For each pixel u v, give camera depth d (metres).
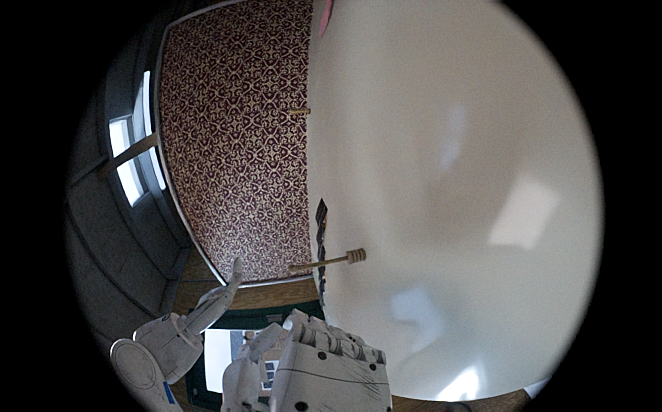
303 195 0.771
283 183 0.705
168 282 1.085
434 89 0.068
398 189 0.133
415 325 0.115
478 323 0.053
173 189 0.500
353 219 0.247
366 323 0.235
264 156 0.608
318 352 0.068
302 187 0.746
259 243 0.848
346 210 0.272
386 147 0.138
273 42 0.330
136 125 0.509
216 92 0.379
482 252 0.060
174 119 0.349
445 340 0.076
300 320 0.100
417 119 0.093
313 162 0.526
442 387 0.057
